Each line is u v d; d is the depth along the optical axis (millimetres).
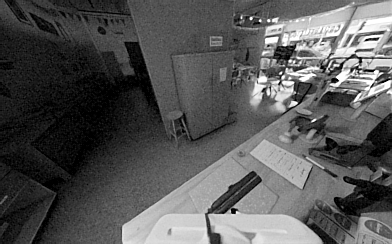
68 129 1838
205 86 1565
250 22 6770
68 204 1260
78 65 4485
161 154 1808
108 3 4637
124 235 379
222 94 1843
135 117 3010
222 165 586
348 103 998
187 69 1302
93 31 5740
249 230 124
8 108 1609
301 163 556
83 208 1215
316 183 479
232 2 1691
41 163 1288
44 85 2410
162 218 159
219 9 1627
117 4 4054
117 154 1876
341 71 2880
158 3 1224
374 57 3578
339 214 351
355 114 828
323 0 4323
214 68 1517
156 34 1335
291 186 476
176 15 1364
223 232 125
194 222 144
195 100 1574
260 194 457
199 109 1695
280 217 142
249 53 7469
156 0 1204
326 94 1097
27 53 2296
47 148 1371
